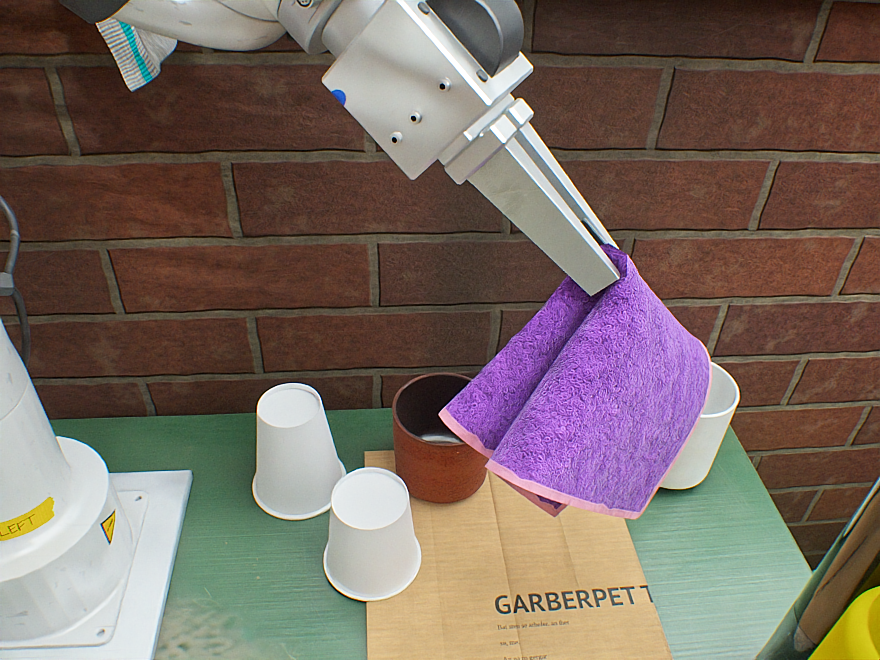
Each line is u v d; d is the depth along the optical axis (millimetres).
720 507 579
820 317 686
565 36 495
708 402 592
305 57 488
